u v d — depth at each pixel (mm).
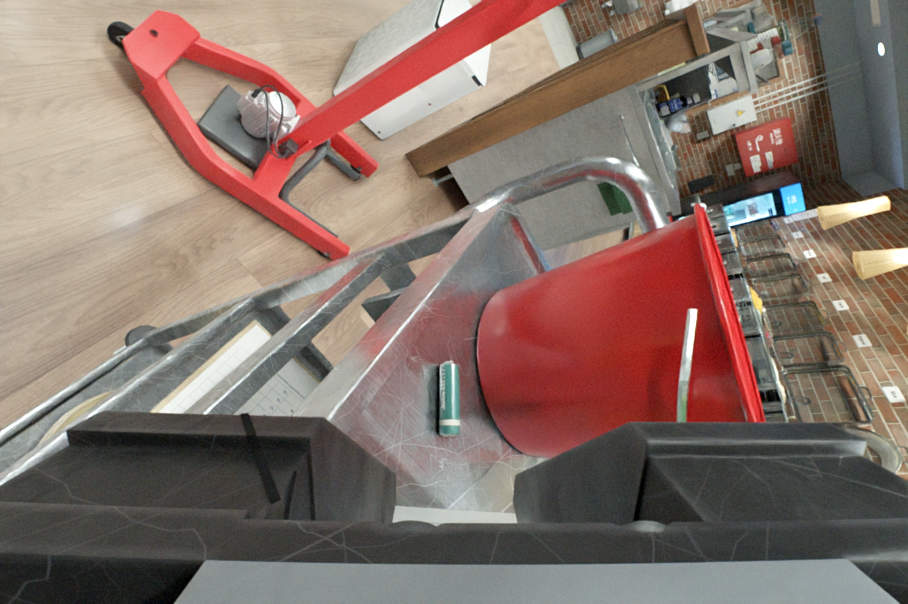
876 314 3238
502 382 259
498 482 264
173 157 1001
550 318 246
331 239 1236
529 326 253
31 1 827
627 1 5100
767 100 5576
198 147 971
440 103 1502
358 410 176
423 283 256
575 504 70
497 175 1778
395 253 412
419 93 1472
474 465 248
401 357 205
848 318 3326
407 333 212
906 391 2627
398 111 1545
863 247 3947
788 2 4900
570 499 73
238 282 1066
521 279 362
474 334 282
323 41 1538
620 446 53
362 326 1375
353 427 185
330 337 1261
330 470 53
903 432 2432
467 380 263
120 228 877
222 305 574
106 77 916
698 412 196
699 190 6576
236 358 504
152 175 953
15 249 733
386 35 1496
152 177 952
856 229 4219
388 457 197
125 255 874
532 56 3801
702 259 201
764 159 5858
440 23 1267
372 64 1404
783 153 5739
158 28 939
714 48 1971
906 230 3873
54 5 860
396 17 1551
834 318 3391
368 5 1835
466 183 1844
